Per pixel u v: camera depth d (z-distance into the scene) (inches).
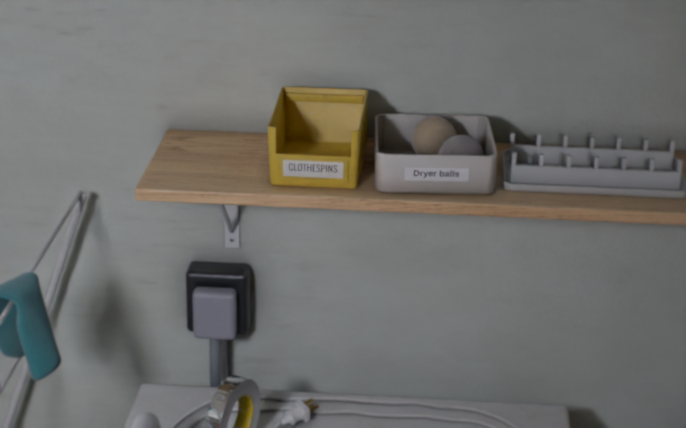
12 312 78.89
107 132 91.09
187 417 89.58
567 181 82.82
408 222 91.98
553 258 92.21
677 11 85.38
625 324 93.66
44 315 78.45
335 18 87.09
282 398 91.47
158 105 90.12
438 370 96.01
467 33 86.85
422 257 92.86
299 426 88.85
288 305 94.94
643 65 86.82
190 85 89.45
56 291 95.81
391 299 94.21
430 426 89.10
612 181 82.62
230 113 89.98
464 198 81.20
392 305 94.37
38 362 77.70
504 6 86.03
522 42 86.81
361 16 86.92
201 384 97.78
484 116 86.58
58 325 96.81
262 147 87.89
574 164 85.74
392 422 89.45
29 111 90.92
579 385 95.67
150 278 94.91
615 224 90.98
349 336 95.50
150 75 89.38
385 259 93.11
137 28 88.26
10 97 90.64
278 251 93.45
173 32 88.19
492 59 87.37
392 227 92.19
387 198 81.02
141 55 88.92
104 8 87.91
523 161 85.90
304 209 92.16
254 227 92.91
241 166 85.02
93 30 88.52
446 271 93.13
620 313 93.38
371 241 92.69
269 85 89.07
